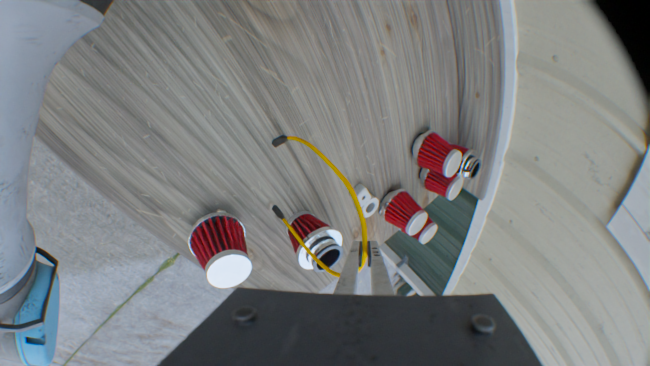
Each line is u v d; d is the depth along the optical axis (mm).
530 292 457
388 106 300
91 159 187
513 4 98
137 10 117
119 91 162
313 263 317
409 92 295
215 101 212
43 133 141
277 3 161
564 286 299
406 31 219
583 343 234
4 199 52
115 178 213
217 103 215
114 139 188
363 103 282
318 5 173
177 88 187
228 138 246
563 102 143
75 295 1165
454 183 364
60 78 120
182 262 1415
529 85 194
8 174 50
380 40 222
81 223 949
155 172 232
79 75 130
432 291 1271
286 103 245
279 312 57
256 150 270
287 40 194
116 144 193
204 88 199
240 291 71
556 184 246
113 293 1307
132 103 176
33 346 80
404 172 414
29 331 79
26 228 81
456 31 223
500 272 585
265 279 437
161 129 207
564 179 222
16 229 67
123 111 176
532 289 446
